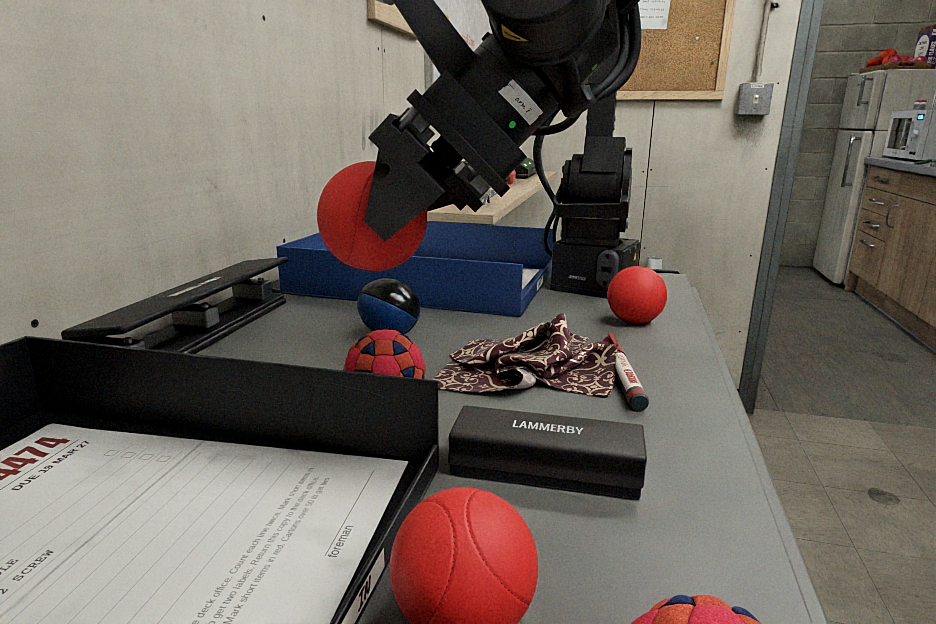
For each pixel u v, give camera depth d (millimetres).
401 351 462
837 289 4229
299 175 912
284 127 861
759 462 444
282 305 754
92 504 355
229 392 424
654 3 2069
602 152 733
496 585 240
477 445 386
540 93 326
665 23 2079
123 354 437
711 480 392
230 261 768
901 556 1626
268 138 825
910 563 1600
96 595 288
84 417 462
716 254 2275
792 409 2455
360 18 1066
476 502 260
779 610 288
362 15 1073
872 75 3861
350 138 1068
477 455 389
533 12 262
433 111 301
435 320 701
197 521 341
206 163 708
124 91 585
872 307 3821
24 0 483
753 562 319
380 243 342
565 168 756
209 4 690
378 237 340
